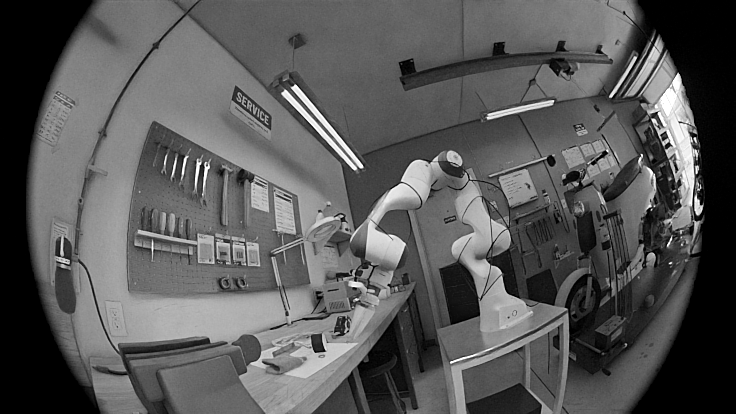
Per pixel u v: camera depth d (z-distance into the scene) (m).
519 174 2.356
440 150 2.786
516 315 0.588
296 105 1.061
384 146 3.024
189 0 0.568
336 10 1.083
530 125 2.432
